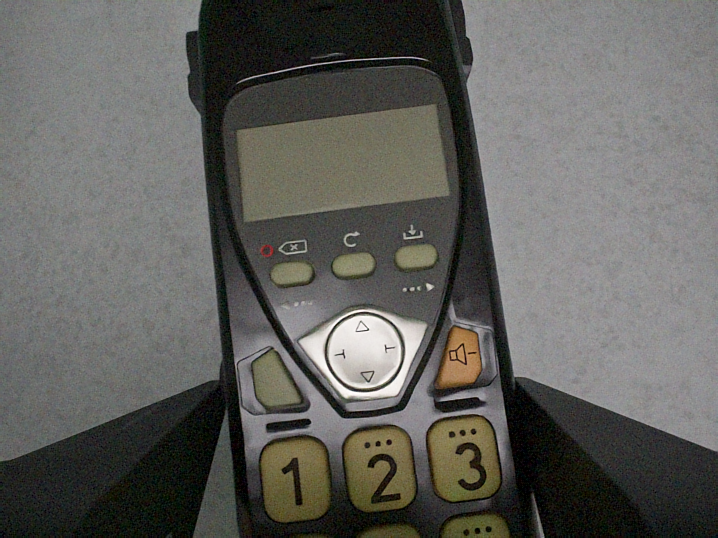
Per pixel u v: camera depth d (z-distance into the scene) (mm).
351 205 106
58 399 233
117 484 66
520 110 233
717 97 224
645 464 68
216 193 106
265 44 111
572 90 232
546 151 228
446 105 109
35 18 270
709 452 71
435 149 108
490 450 94
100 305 238
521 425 99
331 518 94
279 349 100
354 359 99
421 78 111
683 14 233
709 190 218
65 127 256
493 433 95
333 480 95
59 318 239
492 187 228
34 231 248
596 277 217
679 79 228
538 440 94
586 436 78
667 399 206
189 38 123
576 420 85
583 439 77
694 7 233
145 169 248
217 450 221
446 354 98
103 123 254
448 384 97
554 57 235
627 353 211
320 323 102
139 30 261
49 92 261
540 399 96
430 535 93
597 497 68
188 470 91
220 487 219
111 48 261
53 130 257
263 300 102
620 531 62
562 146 228
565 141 228
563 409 91
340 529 94
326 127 109
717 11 231
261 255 105
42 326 239
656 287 214
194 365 229
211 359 228
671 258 215
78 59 262
